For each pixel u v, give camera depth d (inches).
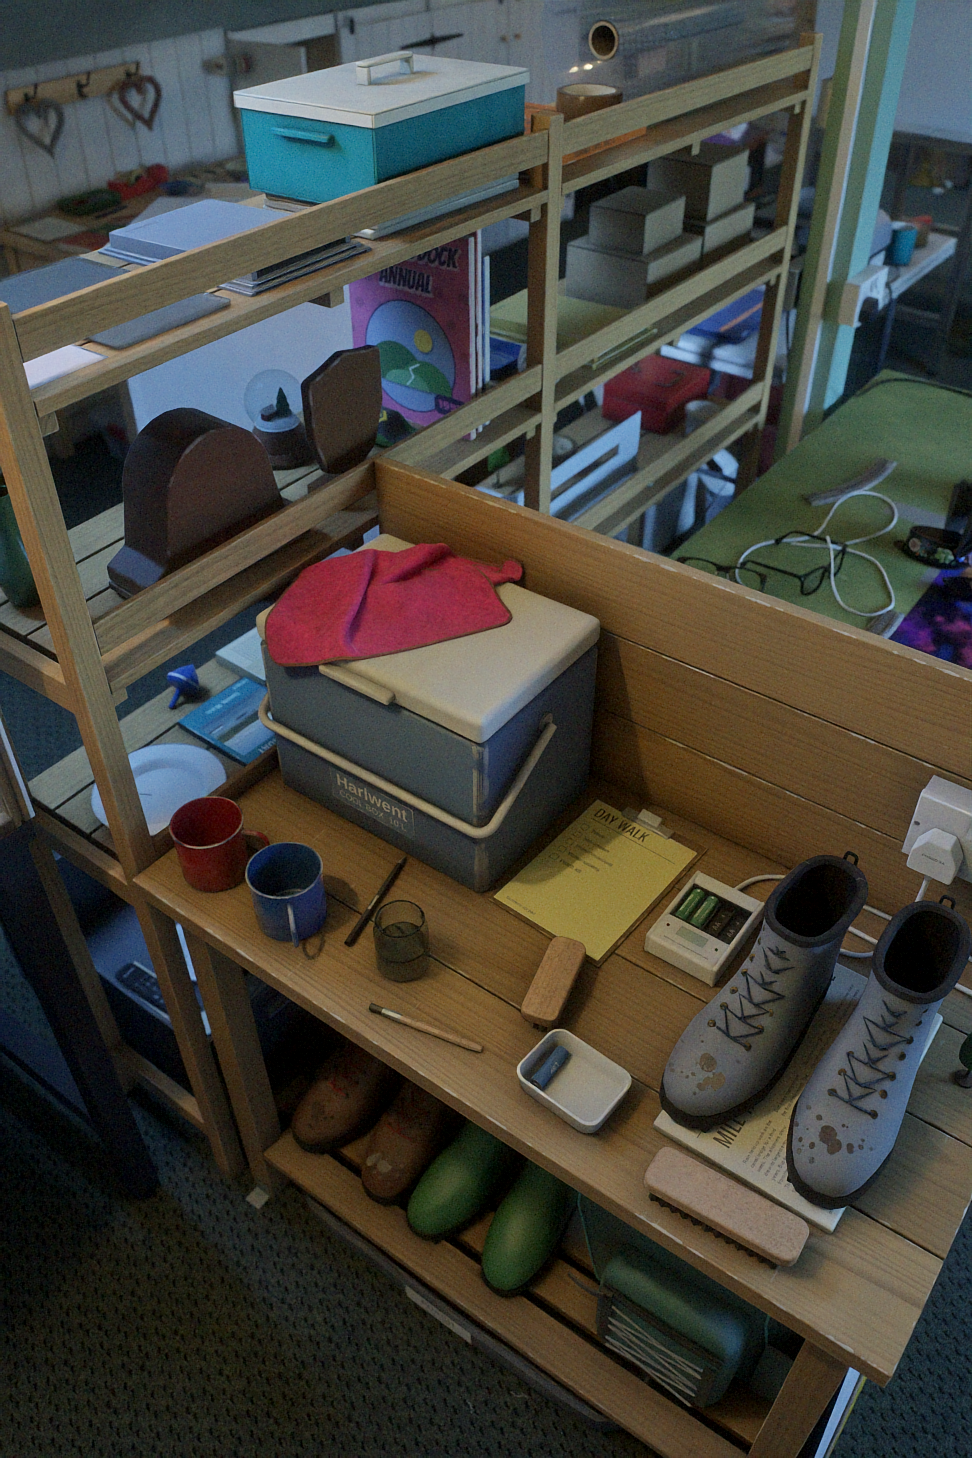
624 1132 43.37
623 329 71.22
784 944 42.40
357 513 58.04
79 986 58.56
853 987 47.93
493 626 50.56
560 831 55.48
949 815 44.62
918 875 49.08
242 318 45.48
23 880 52.46
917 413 94.07
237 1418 61.85
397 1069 46.54
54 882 64.10
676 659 51.12
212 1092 66.49
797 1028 43.66
